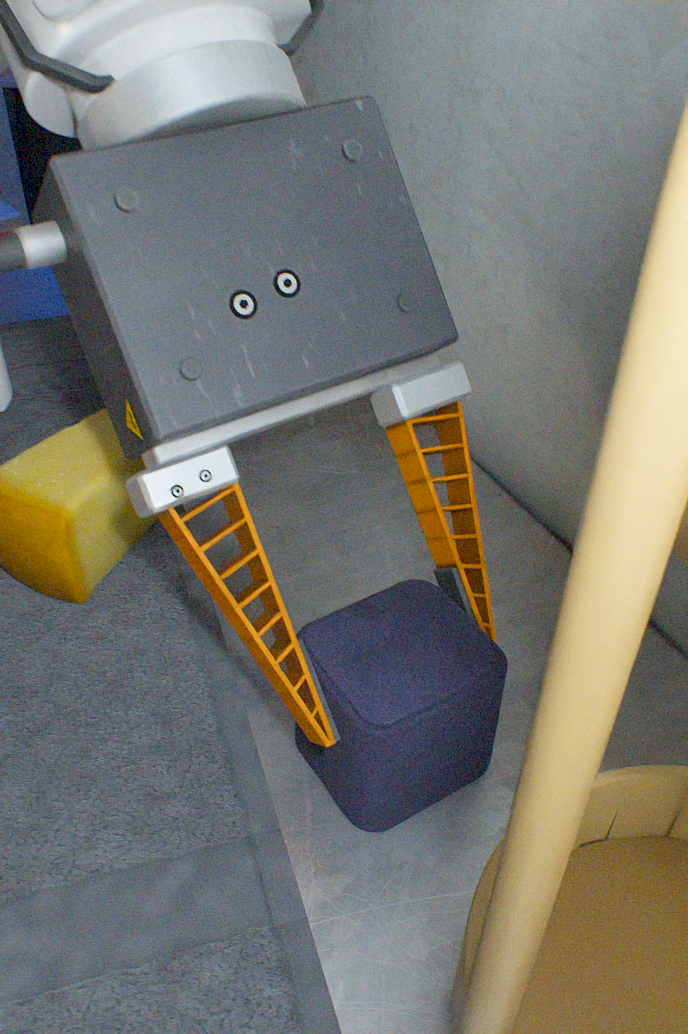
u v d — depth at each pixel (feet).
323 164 0.897
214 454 0.866
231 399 0.839
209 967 0.846
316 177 0.892
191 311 0.830
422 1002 0.838
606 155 1.043
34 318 1.767
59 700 1.069
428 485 0.968
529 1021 0.803
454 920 0.896
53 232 0.834
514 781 1.014
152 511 0.844
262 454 1.454
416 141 1.358
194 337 0.829
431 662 0.918
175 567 1.238
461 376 0.985
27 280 1.884
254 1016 0.814
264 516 1.342
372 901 0.909
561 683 0.379
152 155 0.827
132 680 1.092
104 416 1.249
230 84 0.818
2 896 0.891
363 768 0.897
